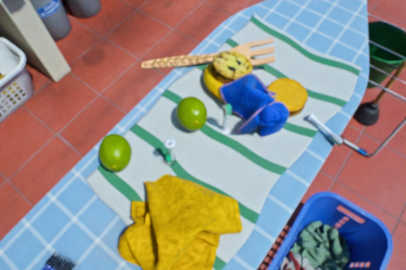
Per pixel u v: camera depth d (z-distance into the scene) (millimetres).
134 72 1825
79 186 554
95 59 1887
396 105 1659
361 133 1582
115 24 2035
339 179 1463
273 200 532
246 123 553
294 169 559
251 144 585
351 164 1499
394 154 1517
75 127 1650
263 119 534
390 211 1380
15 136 1634
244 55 655
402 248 1299
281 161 564
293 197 533
